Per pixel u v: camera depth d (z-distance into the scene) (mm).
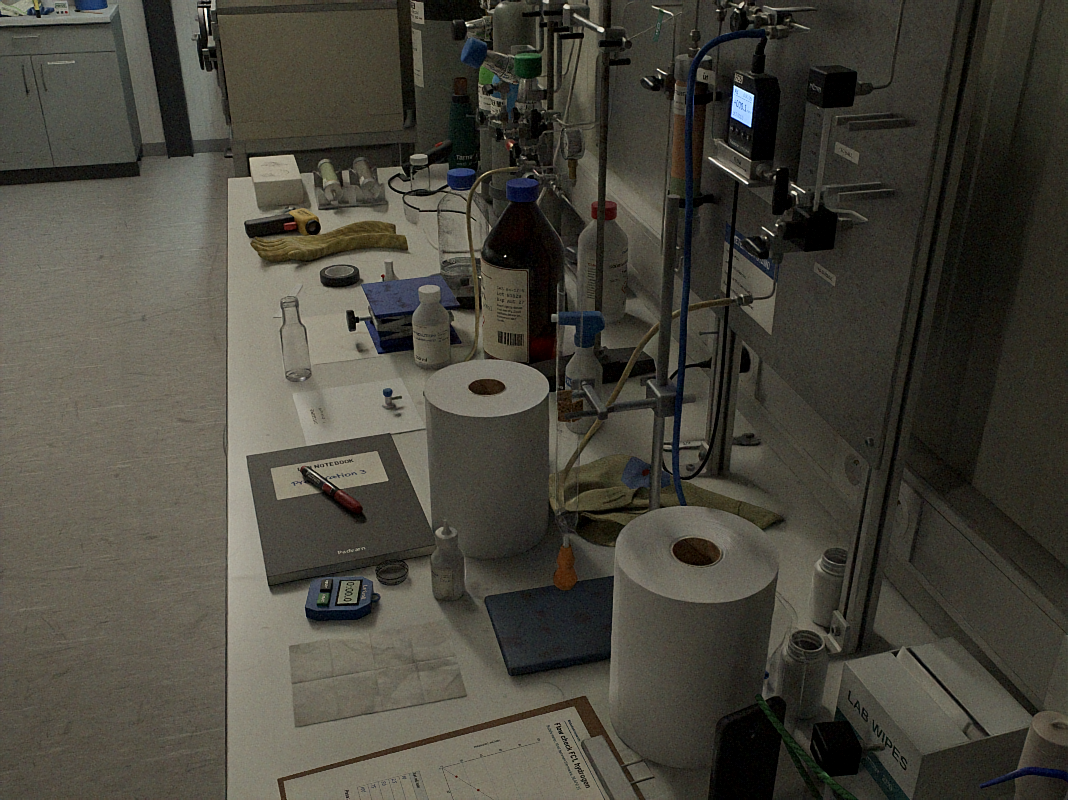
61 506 3132
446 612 1234
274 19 3025
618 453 1551
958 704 1012
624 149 2101
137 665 2530
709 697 983
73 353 4060
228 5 2979
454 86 2748
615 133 2143
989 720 967
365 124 3224
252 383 1752
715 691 981
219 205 5689
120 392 3774
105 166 6113
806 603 1248
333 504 1409
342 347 1873
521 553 1335
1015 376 1045
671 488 1445
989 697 993
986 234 1062
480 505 1288
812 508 1424
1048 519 1023
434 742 1051
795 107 1125
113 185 6018
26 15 5710
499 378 1318
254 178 2579
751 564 980
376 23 3099
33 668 2522
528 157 2392
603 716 1088
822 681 1065
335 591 1245
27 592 2775
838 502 1383
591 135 2306
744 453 1551
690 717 994
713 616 938
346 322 1969
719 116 1315
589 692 1118
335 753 1044
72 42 5718
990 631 1047
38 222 5441
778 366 1237
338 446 1543
